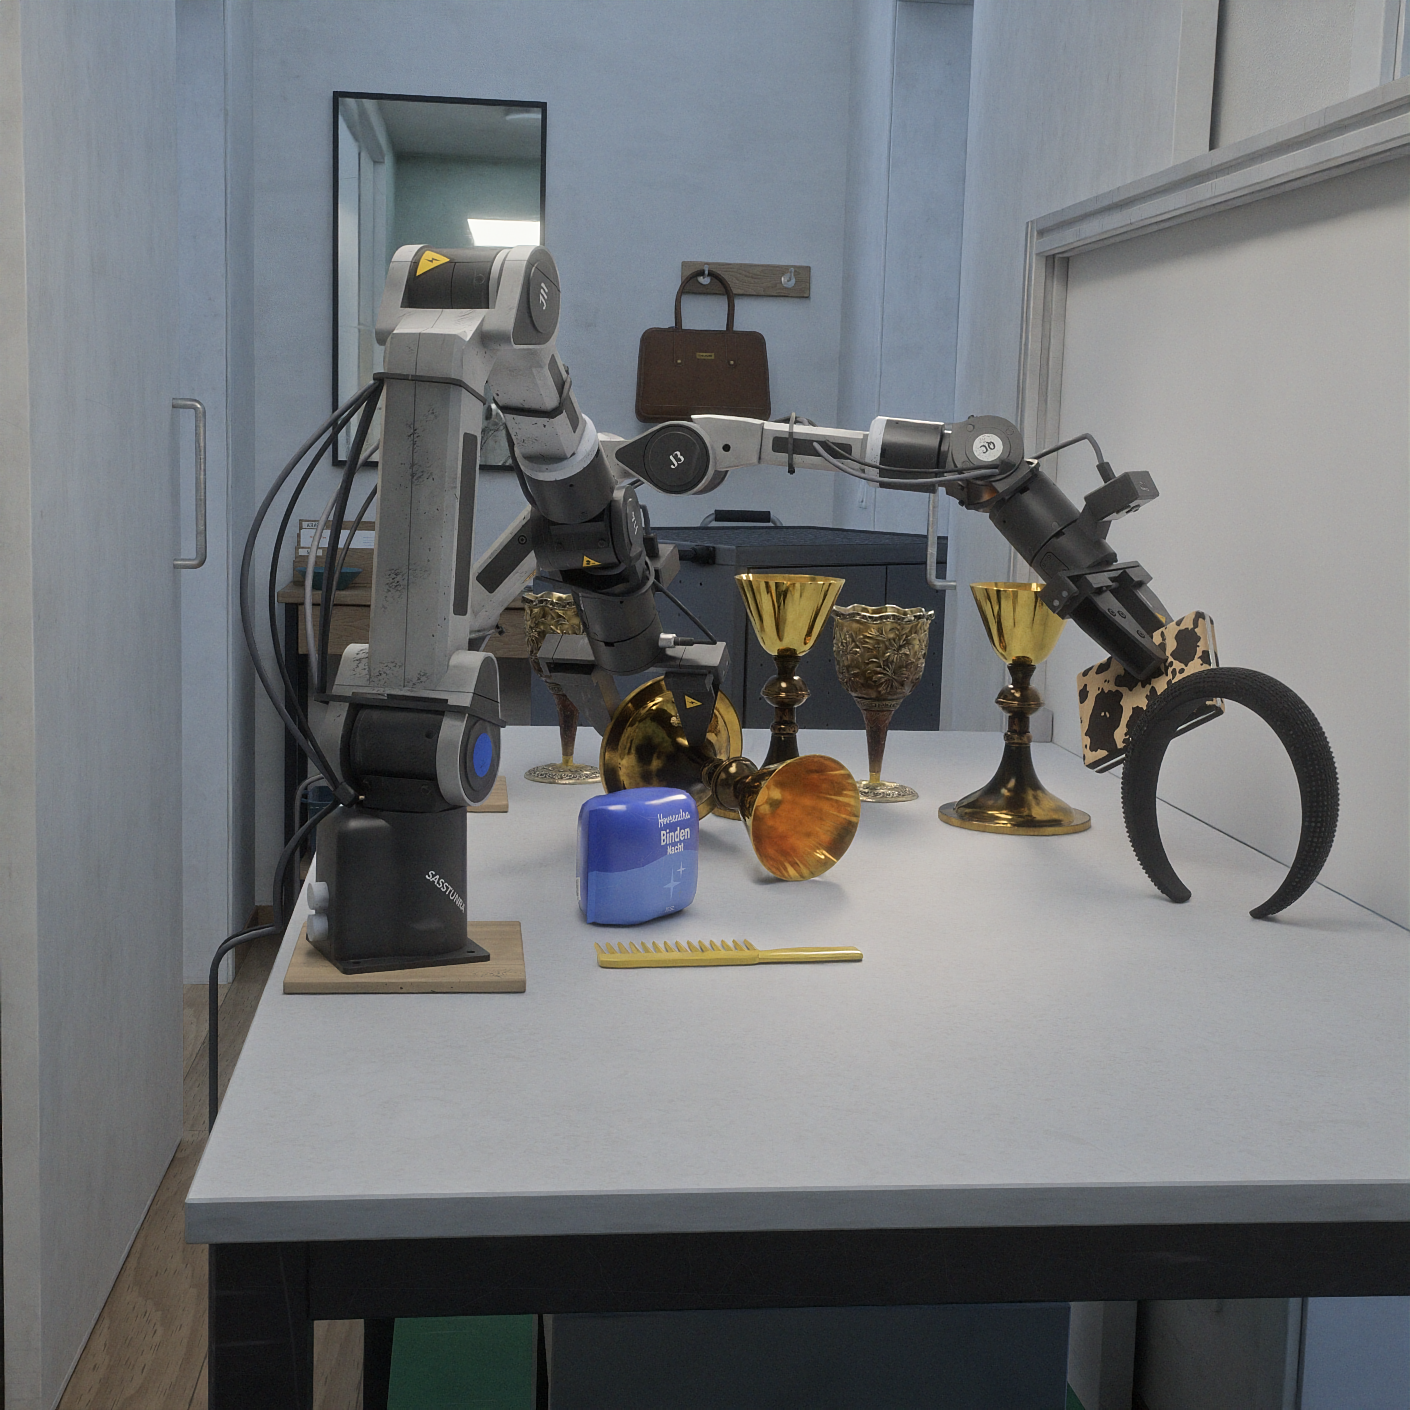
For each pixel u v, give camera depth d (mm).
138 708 2695
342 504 1148
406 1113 930
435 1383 1889
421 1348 1960
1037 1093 987
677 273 4378
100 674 2438
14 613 2082
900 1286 874
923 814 1726
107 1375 2373
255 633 4389
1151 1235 886
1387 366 1399
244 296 4133
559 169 4322
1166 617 1564
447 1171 859
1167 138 2088
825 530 3792
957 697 2996
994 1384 1369
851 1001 1139
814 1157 888
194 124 3803
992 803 1676
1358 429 1442
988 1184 864
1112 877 1494
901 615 1752
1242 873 1523
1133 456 1926
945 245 3913
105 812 2483
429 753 1141
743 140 4354
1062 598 1492
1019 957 1249
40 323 2101
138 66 2638
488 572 1670
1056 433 2169
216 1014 1180
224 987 4012
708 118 4340
